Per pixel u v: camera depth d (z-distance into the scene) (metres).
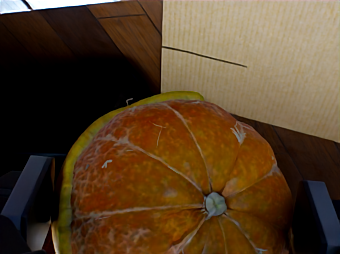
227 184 0.193
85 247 0.189
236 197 0.193
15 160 2.023
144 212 0.185
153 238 0.182
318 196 0.195
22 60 2.219
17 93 2.419
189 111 0.203
